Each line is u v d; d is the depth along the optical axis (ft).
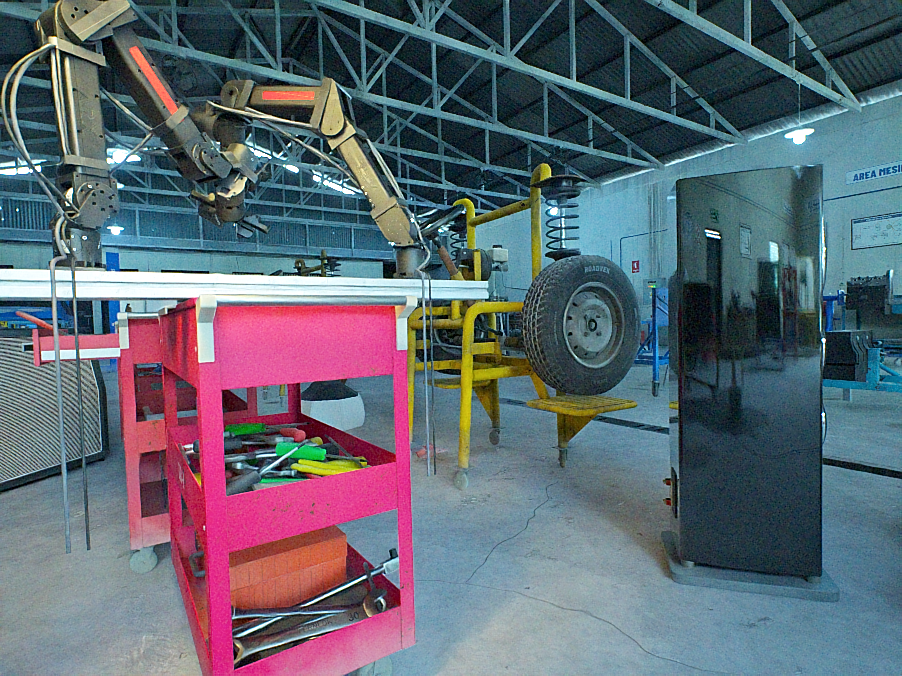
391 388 18.191
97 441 9.051
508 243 54.156
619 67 29.434
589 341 6.794
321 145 42.146
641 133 35.345
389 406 14.280
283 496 2.710
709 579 4.345
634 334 7.082
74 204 2.447
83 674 3.472
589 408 6.542
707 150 35.723
